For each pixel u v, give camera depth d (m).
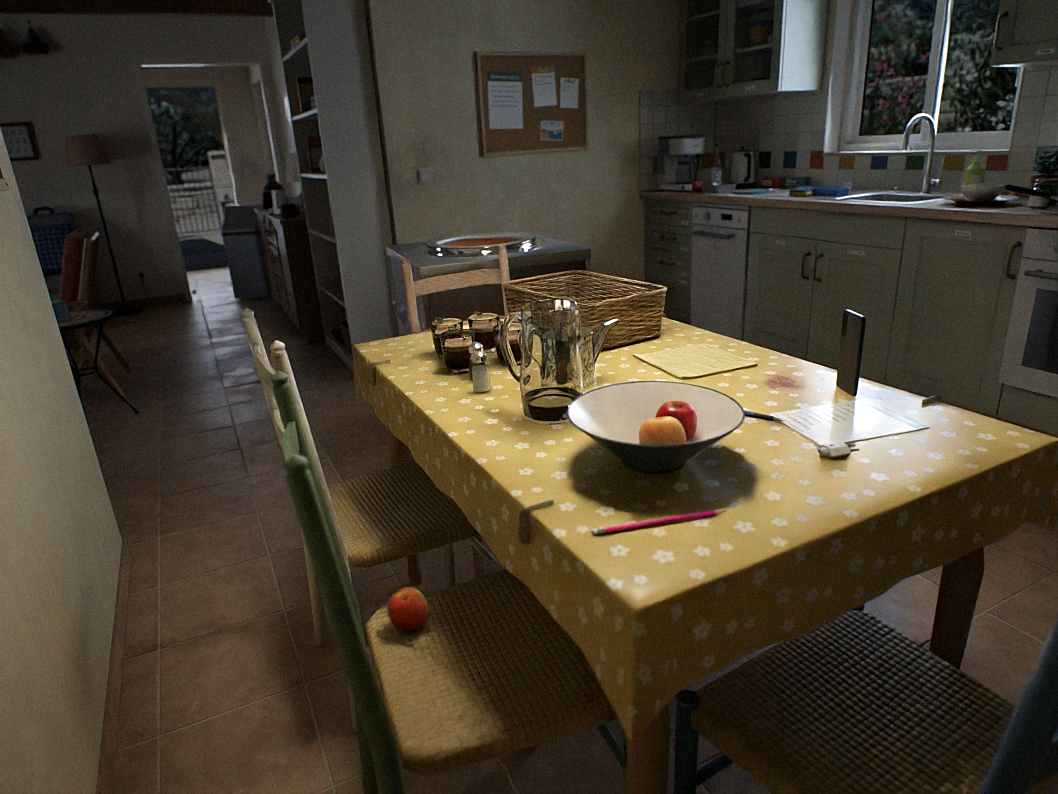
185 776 1.457
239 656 1.805
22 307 1.625
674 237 4.225
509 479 1.052
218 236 12.118
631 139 4.258
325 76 3.421
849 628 1.133
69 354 3.475
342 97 3.485
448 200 3.844
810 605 0.871
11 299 1.542
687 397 1.146
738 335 3.882
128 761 1.501
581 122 4.059
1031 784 0.618
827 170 3.810
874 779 0.868
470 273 2.241
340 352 4.359
